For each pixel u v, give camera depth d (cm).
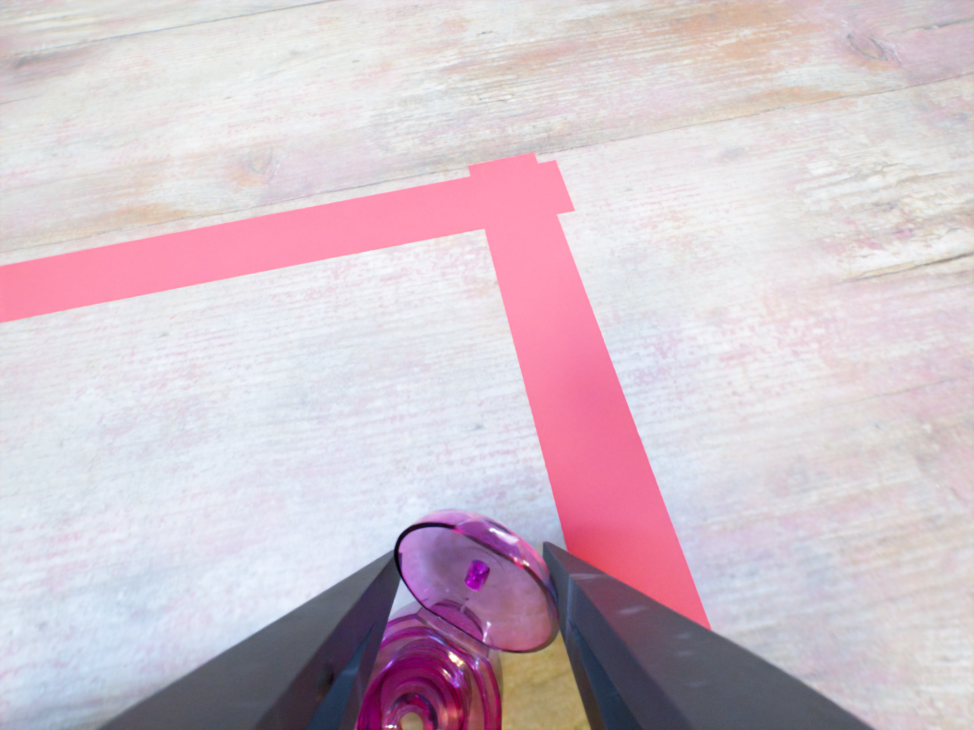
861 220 14.9
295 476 12.1
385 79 20.5
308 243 16.0
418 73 20.6
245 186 17.7
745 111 17.8
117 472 12.5
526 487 11.5
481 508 11.4
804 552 10.4
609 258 14.8
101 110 20.9
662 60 19.8
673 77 19.2
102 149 19.5
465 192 16.7
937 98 17.4
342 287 15.0
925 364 12.4
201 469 12.4
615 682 5.6
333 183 17.5
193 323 14.7
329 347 13.9
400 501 11.6
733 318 13.5
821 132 17.0
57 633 10.7
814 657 9.5
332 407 13.0
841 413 11.9
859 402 12.0
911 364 12.4
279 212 16.9
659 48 20.2
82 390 13.8
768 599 10.0
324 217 16.6
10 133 20.5
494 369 13.2
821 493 11.0
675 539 10.7
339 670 6.0
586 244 15.2
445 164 17.5
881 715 9.0
